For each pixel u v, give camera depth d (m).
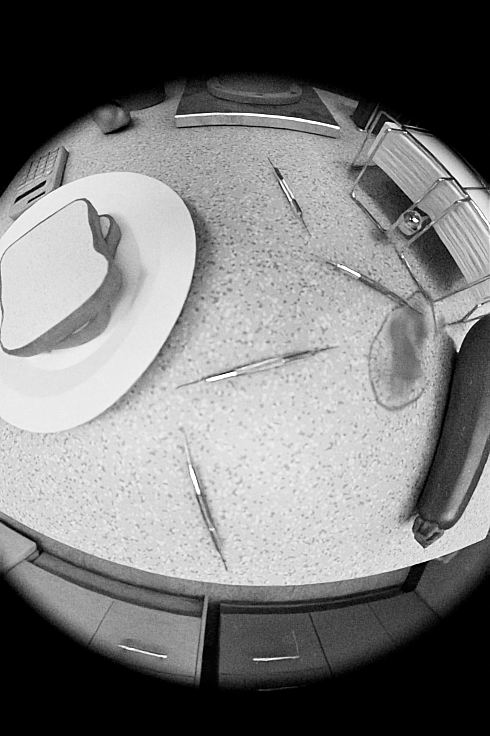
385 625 0.567
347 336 0.129
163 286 0.108
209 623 0.770
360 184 0.142
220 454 0.120
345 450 0.125
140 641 0.449
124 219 0.120
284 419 0.123
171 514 0.115
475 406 0.100
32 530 0.731
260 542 0.117
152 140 0.131
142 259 0.121
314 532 0.120
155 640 0.473
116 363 0.104
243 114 0.126
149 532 0.113
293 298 0.128
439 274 0.142
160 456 0.117
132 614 0.563
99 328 0.111
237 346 0.124
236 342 0.124
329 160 0.142
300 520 0.120
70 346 0.111
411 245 0.141
